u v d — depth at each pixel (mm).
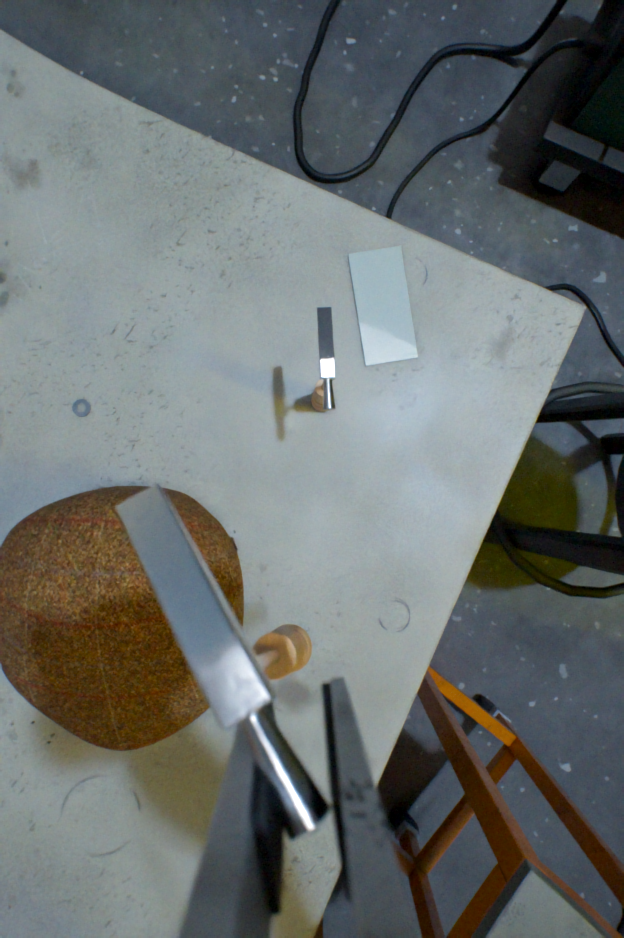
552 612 1335
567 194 1341
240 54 1326
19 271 539
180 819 540
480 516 548
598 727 1336
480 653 1331
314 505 544
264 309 544
